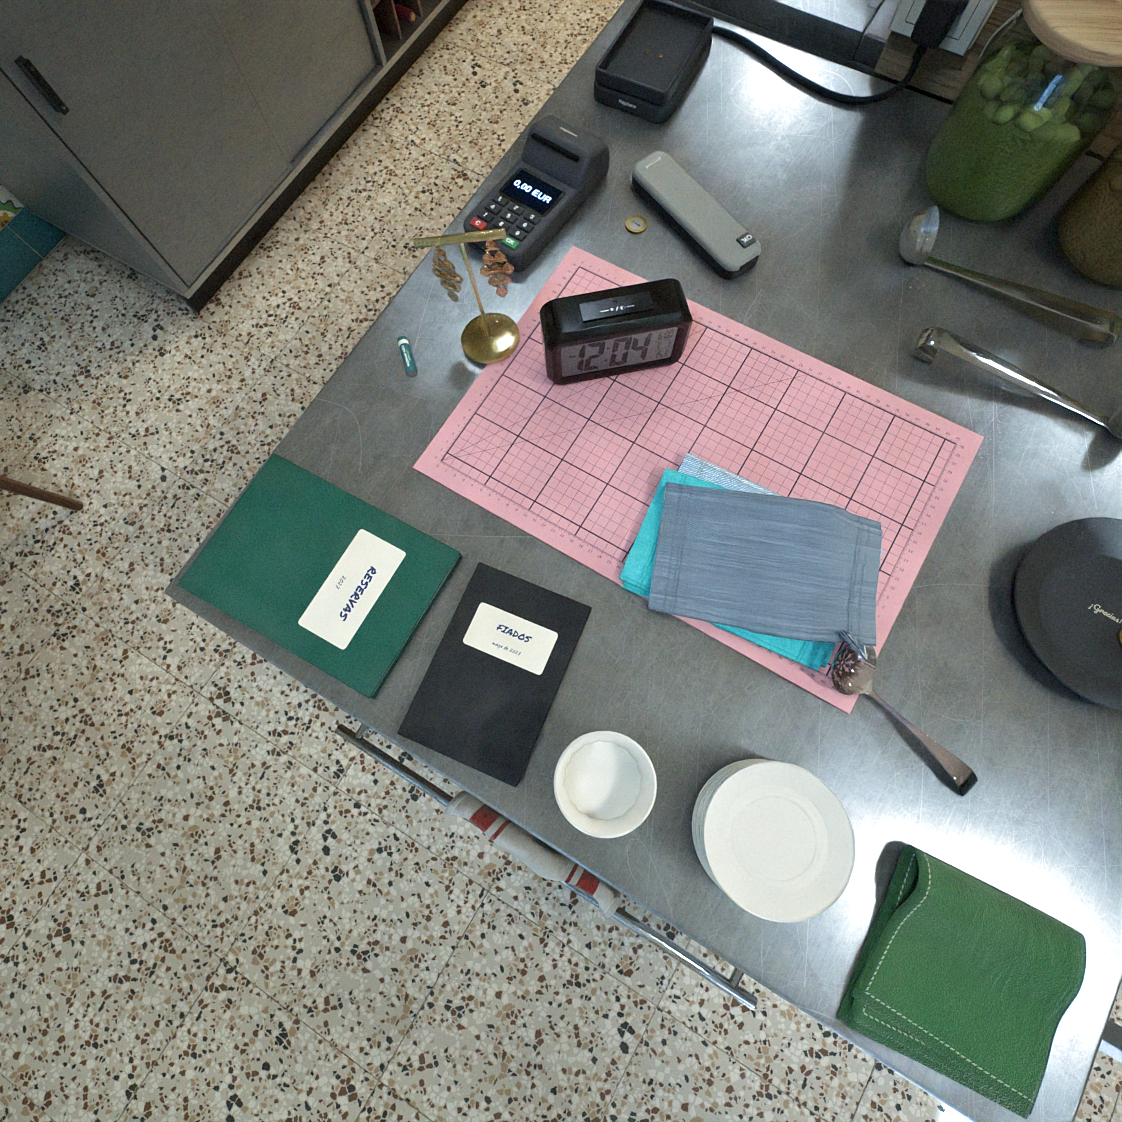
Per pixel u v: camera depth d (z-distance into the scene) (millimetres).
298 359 1630
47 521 1531
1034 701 510
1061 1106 437
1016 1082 436
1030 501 557
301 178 1751
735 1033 1188
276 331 1656
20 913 1292
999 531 550
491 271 539
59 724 1395
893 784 497
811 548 533
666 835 493
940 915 452
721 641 530
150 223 1396
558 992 1217
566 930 1246
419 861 1291
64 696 1412
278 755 1359
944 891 452
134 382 1630
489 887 1272
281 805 1331
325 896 1279
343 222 1745
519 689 516
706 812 447
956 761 486
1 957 1271
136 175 1319
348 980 1236
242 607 542
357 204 1761
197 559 556
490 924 1254
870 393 587
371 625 534
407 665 538
